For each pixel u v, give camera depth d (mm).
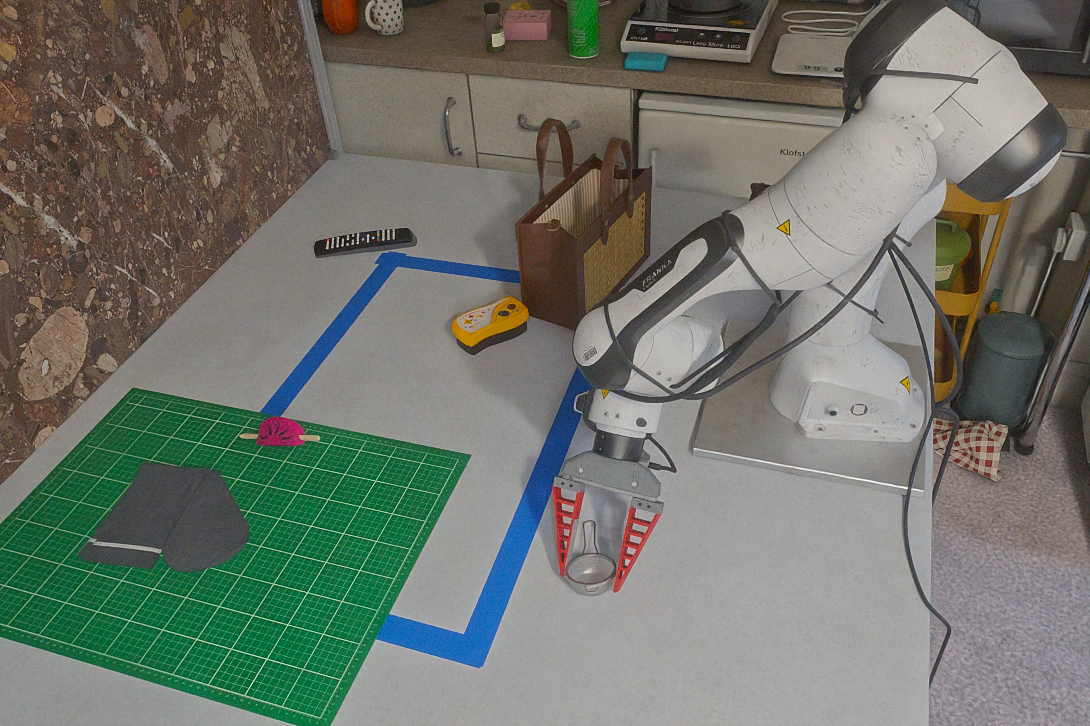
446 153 2249
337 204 1953
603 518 1267
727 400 1410
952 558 2050
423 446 1388
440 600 1179
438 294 1687
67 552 1268
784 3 2192
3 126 1285
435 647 1127
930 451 1329
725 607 1149
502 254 1775
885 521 1238
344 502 1311
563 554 1186
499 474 1340
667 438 1377
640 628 1133
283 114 1914
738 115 1924
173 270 1668
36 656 1148
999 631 1906
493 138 2179
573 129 2095
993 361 2194
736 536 1232
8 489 1370
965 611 1946
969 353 2480
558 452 1367
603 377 1005
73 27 1371
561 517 1191
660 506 1132
